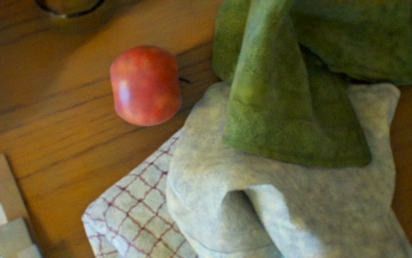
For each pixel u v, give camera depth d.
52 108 0.936
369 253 0.857
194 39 0.956
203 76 0.943
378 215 0.870
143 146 0.922
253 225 0.835
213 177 0.823
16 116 0.935
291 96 0.871
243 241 0.827
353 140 0.896
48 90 0.943
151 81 0.867
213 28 0.959
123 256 0.872
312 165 0.865
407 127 0.921
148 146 0.922
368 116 0.910
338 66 0.911
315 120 0.878
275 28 0.854
